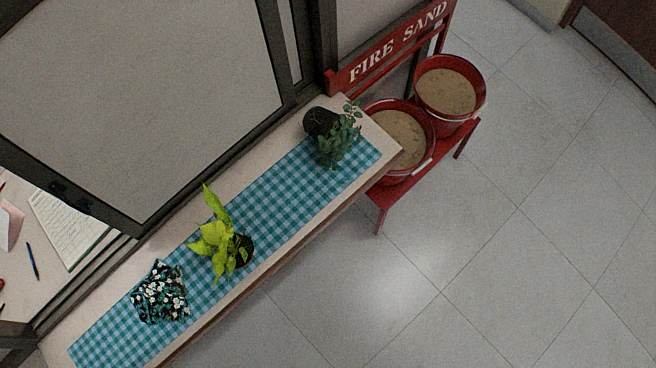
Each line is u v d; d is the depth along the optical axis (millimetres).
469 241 1940
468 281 1879
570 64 2248
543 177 2023
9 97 492
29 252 1082
